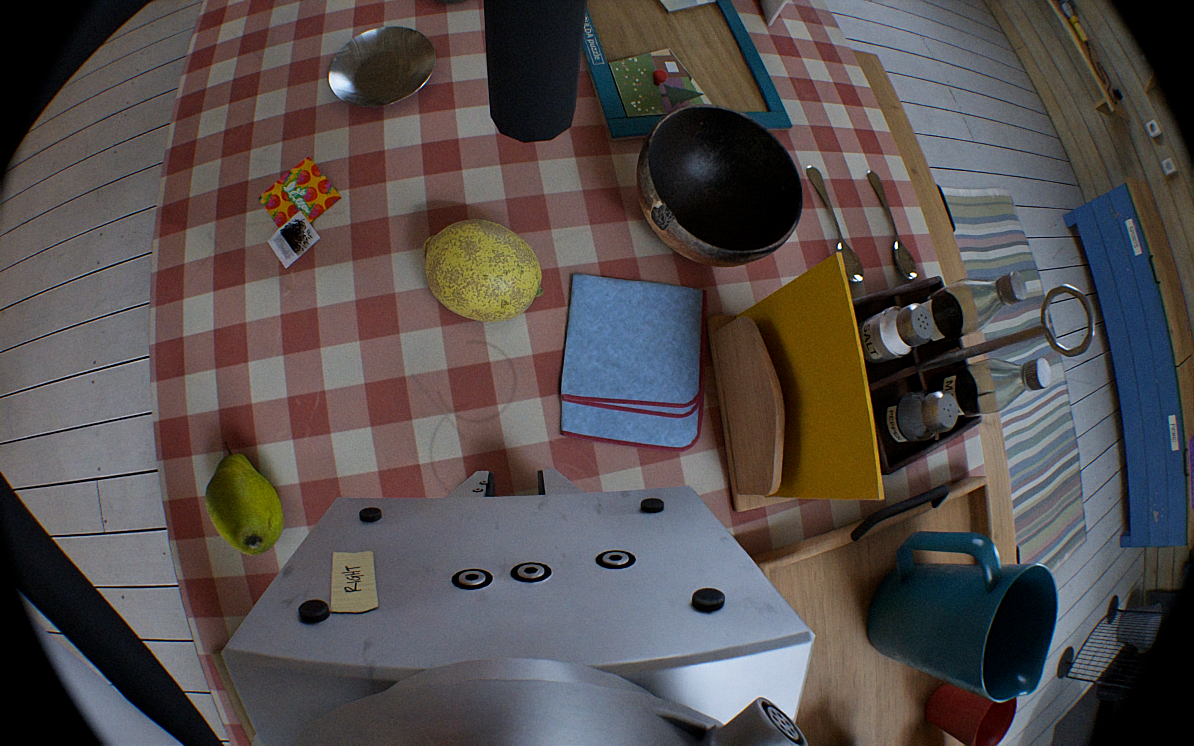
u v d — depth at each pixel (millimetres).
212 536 374
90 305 998
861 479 333
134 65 1120
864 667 462
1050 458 1522
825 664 455
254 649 71
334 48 477
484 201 477
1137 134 1469
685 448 470
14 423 868
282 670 70
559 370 463
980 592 342
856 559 480
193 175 423
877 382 497
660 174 491
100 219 1036
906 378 528
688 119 463
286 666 71
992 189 1683
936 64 1787
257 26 463
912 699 466
